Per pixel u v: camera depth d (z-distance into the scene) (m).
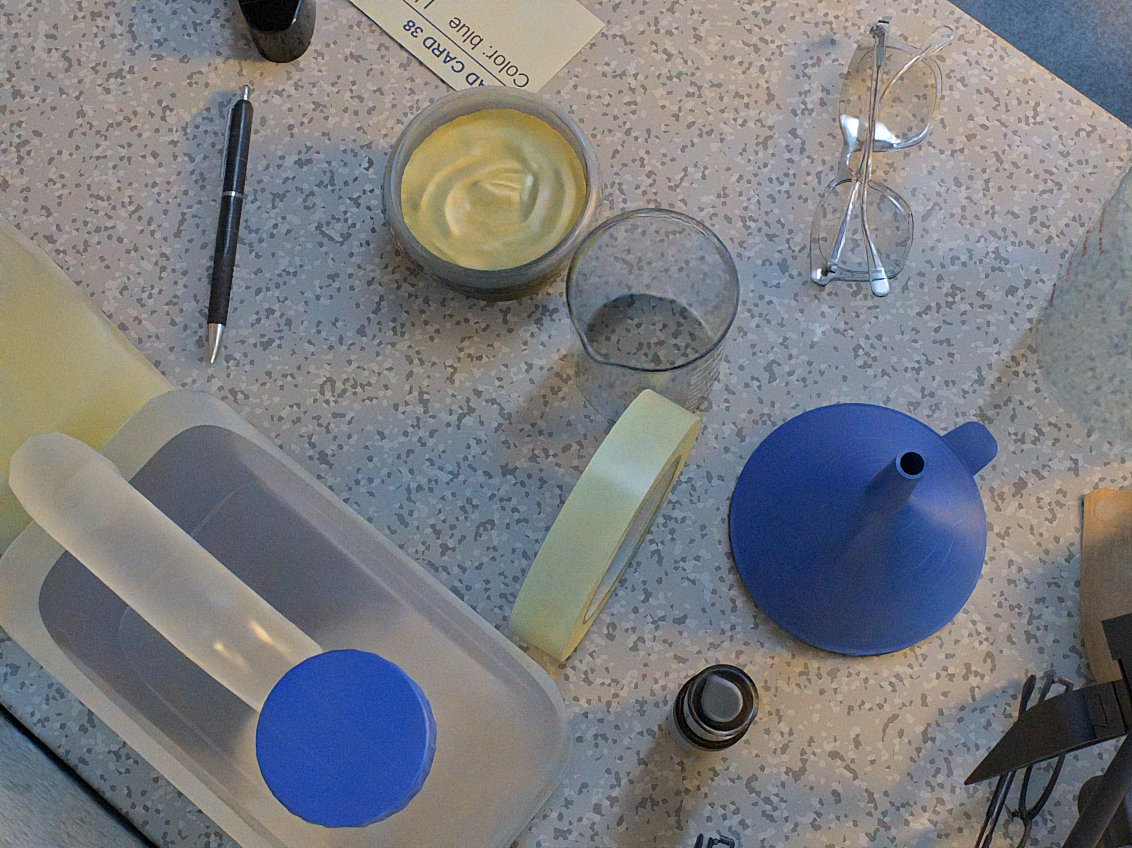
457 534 0.675
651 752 0.650
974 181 0.718
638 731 0.652
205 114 0.730
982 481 0.680
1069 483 0.679
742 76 0.733
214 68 0.736
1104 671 0.646
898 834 0.640
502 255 0.668
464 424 0.688
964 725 0.652
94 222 0.716
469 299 0.704
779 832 0.641
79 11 0.745
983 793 0.644
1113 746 0.649
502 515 0.677
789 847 0.639
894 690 0.656
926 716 0.653
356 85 0.733
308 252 0.711
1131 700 0.546
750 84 0.732
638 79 0.733
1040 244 0.709
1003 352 0.695
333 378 0.695
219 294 0.696
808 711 0.654
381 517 0.678
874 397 0.690
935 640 0.661
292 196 0.719
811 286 0.705
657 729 0.652
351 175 0.721
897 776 0.646
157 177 0.722
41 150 0.726
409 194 0.677
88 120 0.730
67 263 0.711
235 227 0.706
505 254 0.668
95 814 0.633
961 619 0.664
